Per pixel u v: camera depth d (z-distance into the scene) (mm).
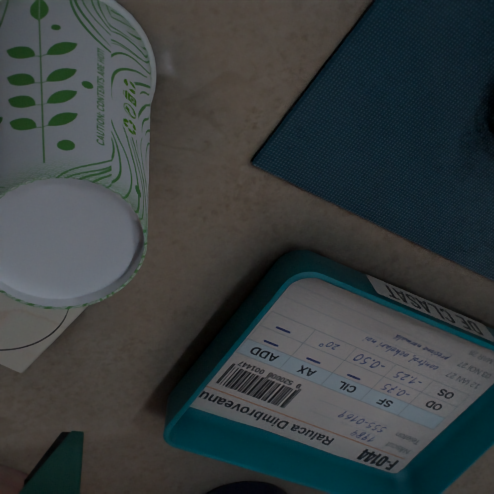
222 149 436
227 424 536
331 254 483
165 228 457
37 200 310
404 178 458
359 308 501
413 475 587
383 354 524
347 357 521
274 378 522
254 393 527
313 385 530
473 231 485
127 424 533
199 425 525
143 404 526
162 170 437
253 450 537
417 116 438
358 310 502
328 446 563
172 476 565
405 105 434
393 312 507
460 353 534
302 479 544
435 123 442
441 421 566
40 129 316
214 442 524
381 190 460
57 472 164
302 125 431
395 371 534
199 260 472
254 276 484
